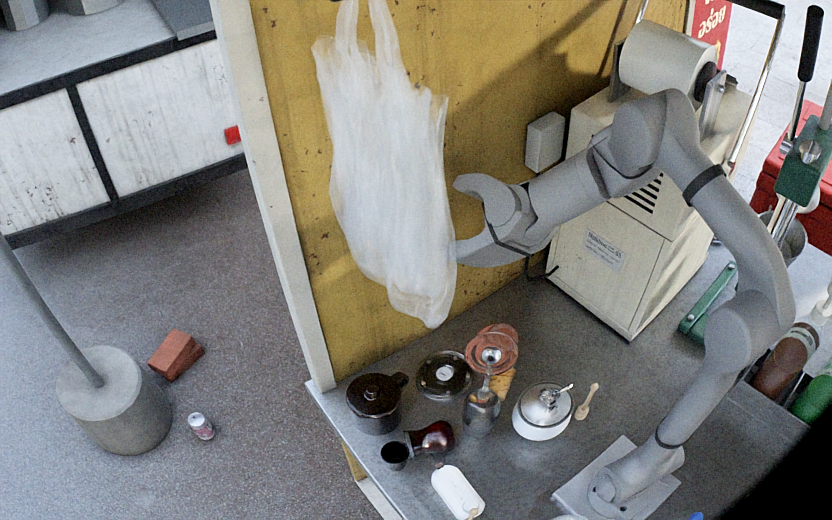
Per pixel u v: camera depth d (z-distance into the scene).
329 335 0.750
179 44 2.006
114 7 2.453
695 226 0.699
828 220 1.229
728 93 0.743
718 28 1.147
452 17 0.661
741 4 0.679
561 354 0.784
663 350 0.724
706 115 0.629
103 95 1.924
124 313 1.925
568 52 0.808
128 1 2.506
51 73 1.841
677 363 0.688
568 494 0.522
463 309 0.913
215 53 2.106
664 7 0.944
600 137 0.525
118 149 2.017
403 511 0.563
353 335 0.779
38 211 1.906
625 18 0.872
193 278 2.111
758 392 0.520
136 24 2.195
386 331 0.818
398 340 0.846
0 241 1.071
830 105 0.532
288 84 0.576
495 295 0.942
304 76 0.583
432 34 0.653
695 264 0.817
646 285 0.709
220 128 2.218
